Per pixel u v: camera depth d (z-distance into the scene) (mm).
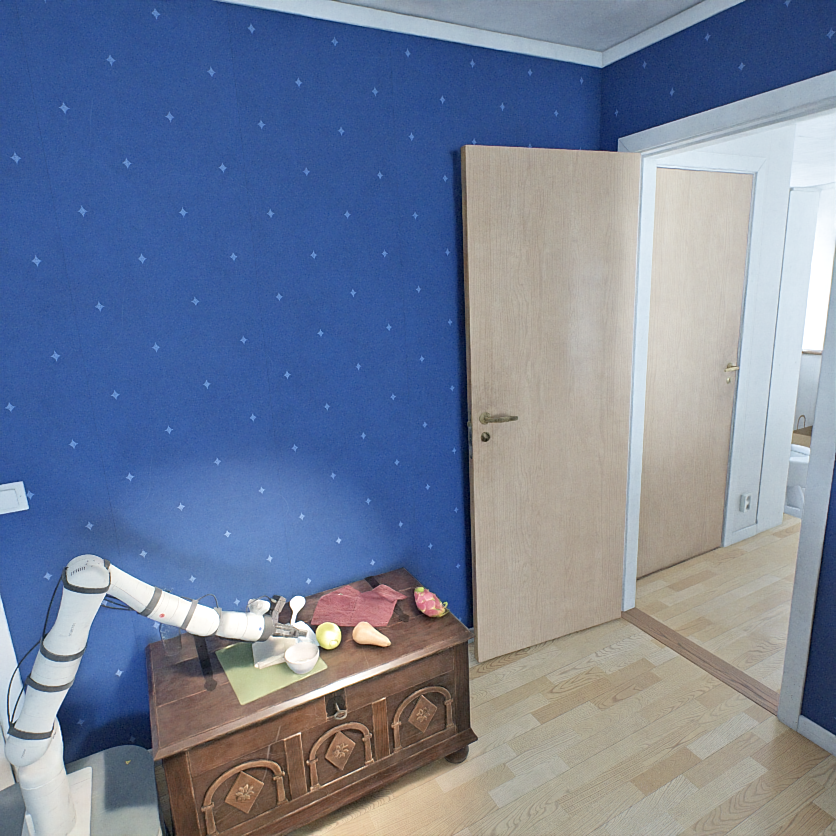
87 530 1736
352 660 1705
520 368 2186
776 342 3189
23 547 1664
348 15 1800
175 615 1418
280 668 1680
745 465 3282
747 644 2458
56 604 1734
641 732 2016
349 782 1709
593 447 2403
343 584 2199
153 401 1755
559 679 2300
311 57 1784
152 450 1781
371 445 2142
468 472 2383
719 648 2441
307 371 1970
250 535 1984
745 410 3180
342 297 1979
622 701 2166
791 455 3897
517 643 2466
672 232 2646
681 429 2949
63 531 1706
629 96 2218
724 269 2871
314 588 2142
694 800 1749
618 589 2632
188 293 1745
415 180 2025
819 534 1816
